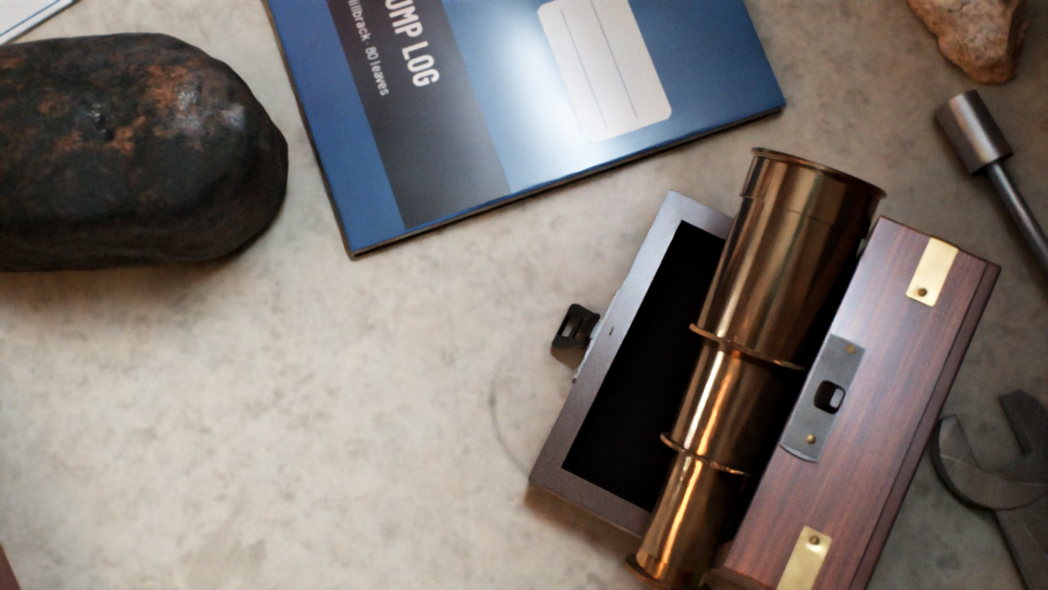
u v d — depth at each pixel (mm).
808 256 309
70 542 367
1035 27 408
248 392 378
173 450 374
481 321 384
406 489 372
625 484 369
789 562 290
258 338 381
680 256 385
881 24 407
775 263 310
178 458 373
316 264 387
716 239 372
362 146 387
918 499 374
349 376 379
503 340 382
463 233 390
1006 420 379
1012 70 403
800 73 403
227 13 404
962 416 379
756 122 399
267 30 403
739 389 315
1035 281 389
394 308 384
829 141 398
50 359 379
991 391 381
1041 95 402
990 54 390
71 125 340
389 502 371
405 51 394
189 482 372
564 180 389
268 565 367
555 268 388
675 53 395
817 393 299
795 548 291
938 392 298
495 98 391
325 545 368
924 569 369
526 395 379
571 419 357
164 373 379
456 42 394
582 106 390
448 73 392
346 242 388
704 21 397
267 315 383
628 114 390
